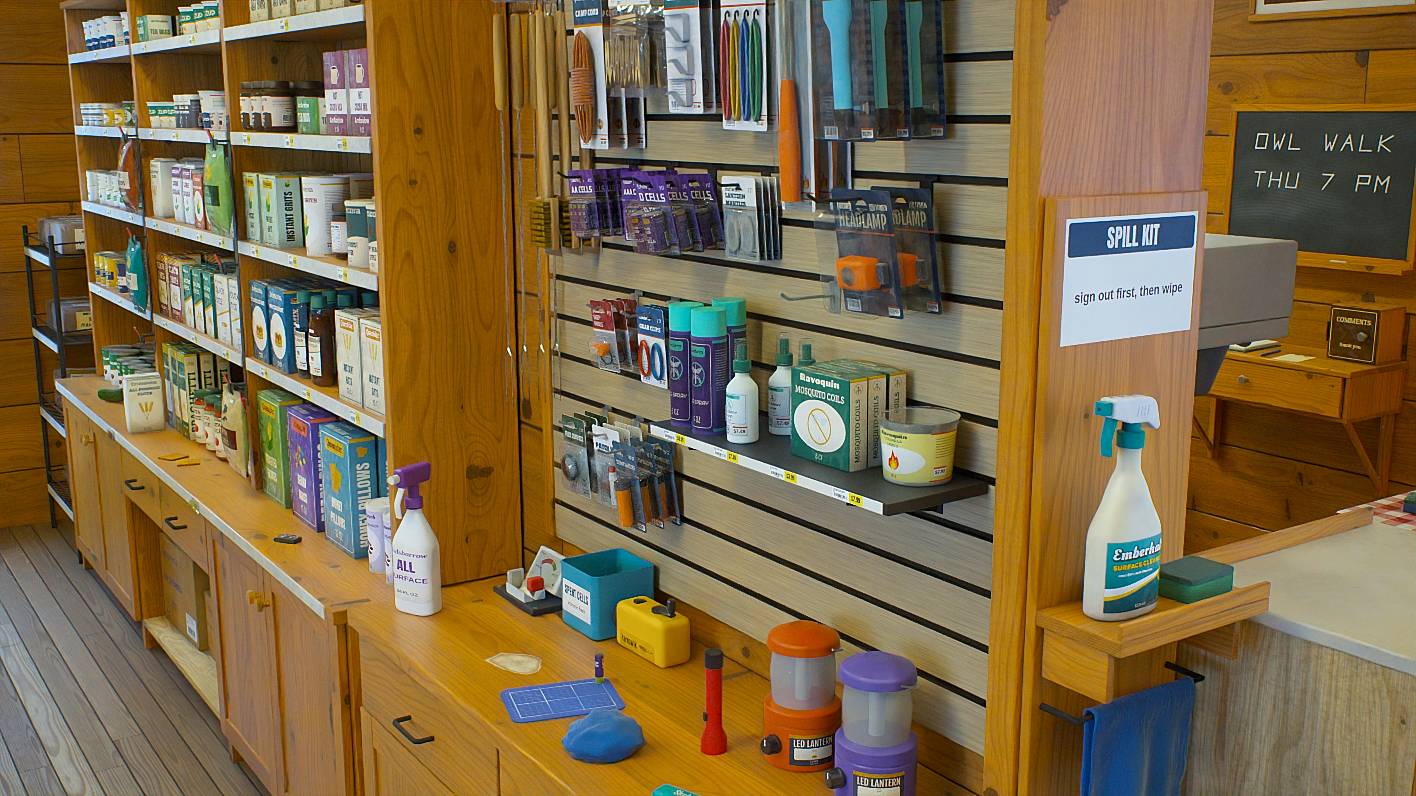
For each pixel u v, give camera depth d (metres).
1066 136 1.641
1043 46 1.599
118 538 4.692
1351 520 2.176
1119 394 1.744
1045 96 1.611
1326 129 4.703
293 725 3.213
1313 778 1.805
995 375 1.789
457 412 2.902
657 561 2.545
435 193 2.795
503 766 2.152
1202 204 1.773
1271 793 1.860
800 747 1.985
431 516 2.908
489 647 2.464
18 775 3.724
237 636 3.540
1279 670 1.828
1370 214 4.609
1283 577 1.960
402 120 2.732
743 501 2.302
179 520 3.894
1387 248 4.574
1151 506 1.691
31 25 5.690
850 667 1.879
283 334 3.387
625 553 2.614
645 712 2.197
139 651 4.579
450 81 2.774
